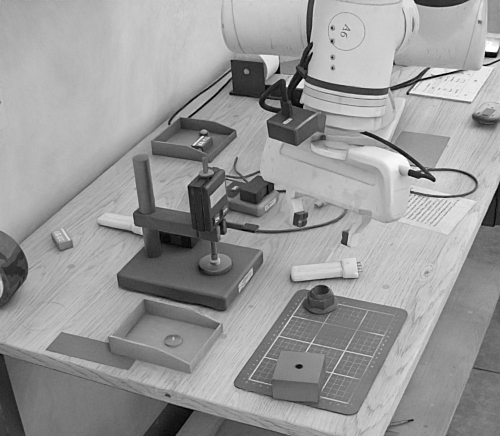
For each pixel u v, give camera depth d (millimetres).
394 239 1520
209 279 1404
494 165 1716
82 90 1710
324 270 1426
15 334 1364
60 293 1451
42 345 1337
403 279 1419
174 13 1972
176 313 1357
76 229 1620
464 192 1637
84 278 1484
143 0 1850
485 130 1847
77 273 1498
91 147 1768
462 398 2407
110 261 1523
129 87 1858
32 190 1619
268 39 1191
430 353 2301
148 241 1452
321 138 1150
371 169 1067
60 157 1681
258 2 1181
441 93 2006
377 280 1422
